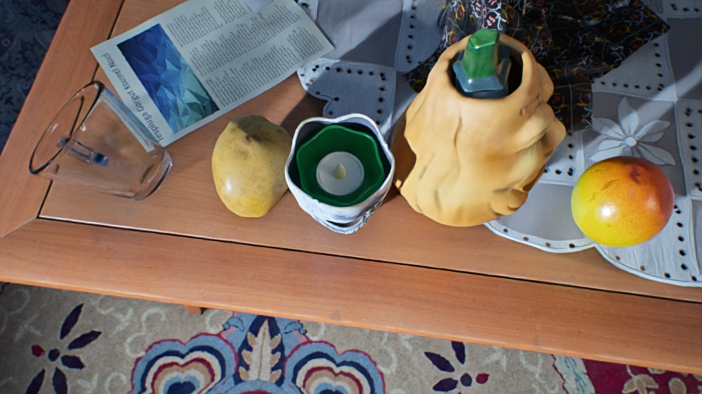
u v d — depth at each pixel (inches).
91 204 18.10
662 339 16.56
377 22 21.48
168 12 21.43
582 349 16.40
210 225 17.86
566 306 16.93
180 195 18.29
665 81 20.36
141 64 20.44
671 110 19.88
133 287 16.96
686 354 16.40
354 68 20.39
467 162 13.37
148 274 17.13
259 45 20.89
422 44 20.91
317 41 20.82
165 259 17.34
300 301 16.85
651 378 34.84
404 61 20.59
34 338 35.26
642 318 16.81
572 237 17.79
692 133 19.48
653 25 19.85
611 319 16.78
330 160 15.46
